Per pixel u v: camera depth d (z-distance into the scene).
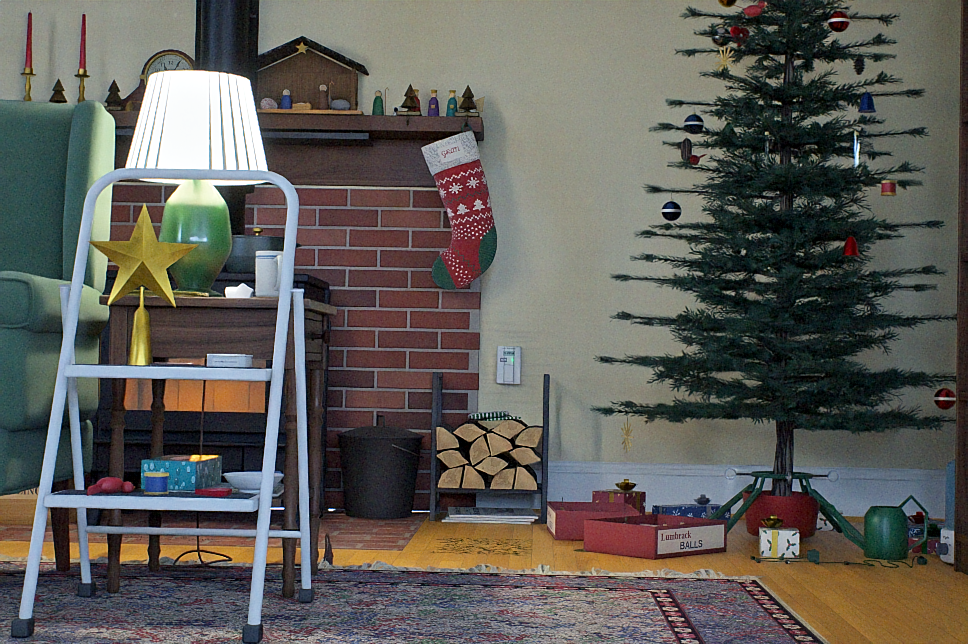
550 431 5.593
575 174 5.617
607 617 3.254
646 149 5.613
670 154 5.610
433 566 4.066
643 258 4.647
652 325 5.267
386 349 5.594
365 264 5.601
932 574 4.117
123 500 2.947
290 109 5.420
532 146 5.624
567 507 5.067
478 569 3.963
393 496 5.318
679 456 5.577
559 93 5.627
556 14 5.636
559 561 4.228
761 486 4.826
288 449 3.439
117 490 2.986
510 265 5.614
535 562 4.194
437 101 5.576
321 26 5.659
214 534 3.333
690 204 5.602
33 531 2.961
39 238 3.758
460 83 5.639
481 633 3.027
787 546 4.431
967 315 4.205
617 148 5.616
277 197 5.615
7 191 3.778
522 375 5.601
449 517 5.226
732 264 4.823
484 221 5.367
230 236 3.729
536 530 5.023
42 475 3.007
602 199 5.612
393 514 5.324
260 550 2.935
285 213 5.614
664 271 5.598
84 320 3.486
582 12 5.634
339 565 4.020
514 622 3.165
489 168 5.627
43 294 3.181
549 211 5.616
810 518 4.819
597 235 5.608
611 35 5.628
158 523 3.809
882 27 5.601
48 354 3.309
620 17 5.629
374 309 5.600
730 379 5.580
